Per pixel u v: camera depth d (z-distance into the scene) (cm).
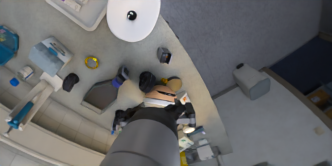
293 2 53.2
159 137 8.8
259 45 94.2
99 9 25.1
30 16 25.8
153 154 7.1
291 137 59.1
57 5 23.5
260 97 101.4
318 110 45.7
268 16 71.6
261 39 89.2
